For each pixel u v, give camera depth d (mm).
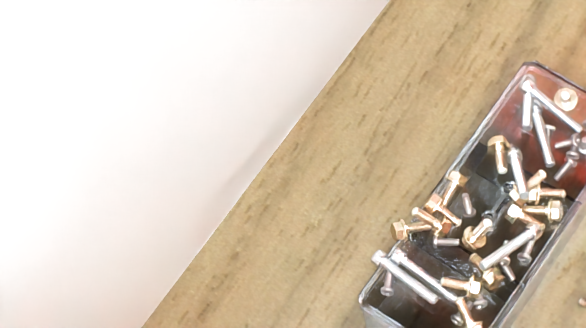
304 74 1098
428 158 1120
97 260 945
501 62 1146
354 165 1124
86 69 785
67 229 878
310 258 1098
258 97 1040
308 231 1107
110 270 974
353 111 1143
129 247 982
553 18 1156
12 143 758
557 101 1039
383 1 1167
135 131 886
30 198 811
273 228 1111
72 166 836
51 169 814
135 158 909
